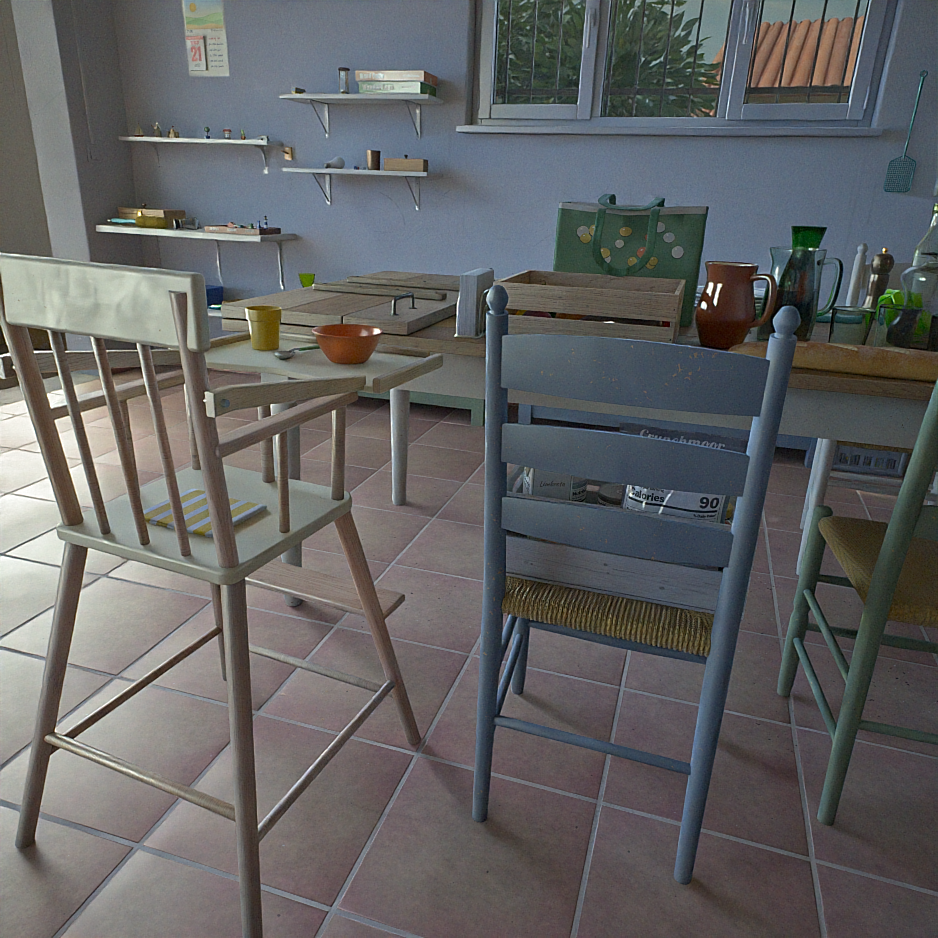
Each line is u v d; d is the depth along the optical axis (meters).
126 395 1.168
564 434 1.005
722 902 1.203
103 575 2.113
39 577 2.089
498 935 1.135
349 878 1.219
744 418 1.466
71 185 3.872
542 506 1.073
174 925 1.134
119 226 3.967
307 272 4.059
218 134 3.961
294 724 1.556
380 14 3.521
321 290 1.962
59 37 3.638
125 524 1.129
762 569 2.284
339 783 1.407
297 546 1.930
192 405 0.905
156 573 2.131
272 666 1.739
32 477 2.773
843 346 1.369
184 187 4.121
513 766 1.464
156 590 2.043
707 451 0.956
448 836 1.302
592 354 0.938
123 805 1.344
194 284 0.840
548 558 1.215
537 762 1.477
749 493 0.969
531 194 3.571
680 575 1.154
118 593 2.022
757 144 3.222
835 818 1.375
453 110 3.557
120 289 0.884
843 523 1.512
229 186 4.037
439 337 1.563
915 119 3.030
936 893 1.238
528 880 1.225
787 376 0.893
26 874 1.209
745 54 3.186
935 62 2.955
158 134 3.984
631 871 1.249
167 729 1.531
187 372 0.885
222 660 1.644
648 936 1.143
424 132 3.631
